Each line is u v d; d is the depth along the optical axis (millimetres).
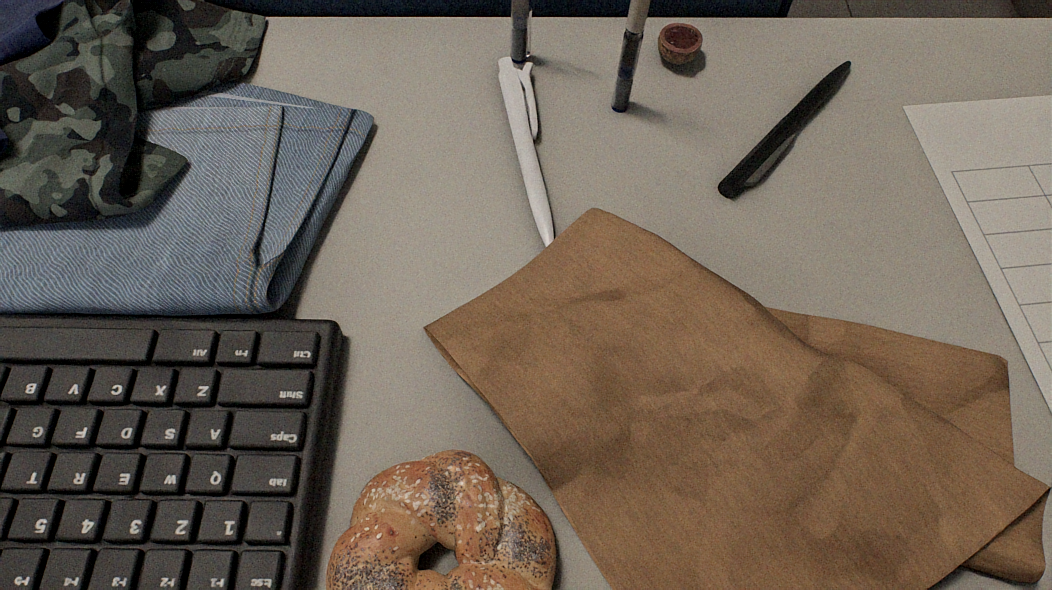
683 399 315
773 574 303
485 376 323
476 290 370
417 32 459
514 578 279
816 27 472
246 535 288
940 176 414
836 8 1573
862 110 437
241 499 299
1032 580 298
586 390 311
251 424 310
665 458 316
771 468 308
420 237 384
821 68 454
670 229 391
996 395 344
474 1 475
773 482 307
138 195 365
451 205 395
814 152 420
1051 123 436
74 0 412
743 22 472
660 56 455
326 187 385
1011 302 374
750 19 473
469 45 455
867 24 474
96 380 317
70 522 288
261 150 396
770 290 374
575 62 450
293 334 331
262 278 339
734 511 308
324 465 324
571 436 306
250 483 298
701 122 429
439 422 335
